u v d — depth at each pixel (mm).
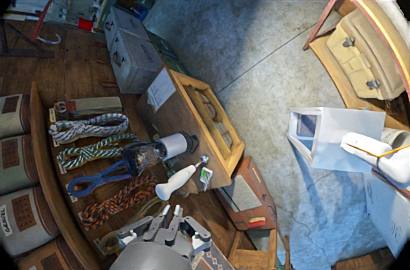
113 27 759
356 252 601
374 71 294
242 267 701
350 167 331
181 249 92
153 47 1026
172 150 643
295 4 692
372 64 287
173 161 813
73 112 475
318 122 414
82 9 1118
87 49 791
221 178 678
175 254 72
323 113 376
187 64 1519
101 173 467
